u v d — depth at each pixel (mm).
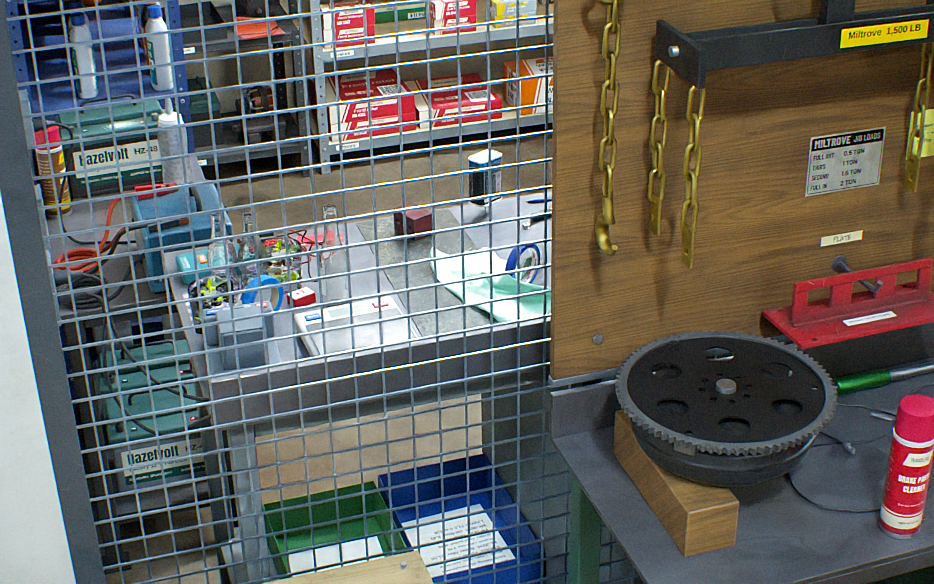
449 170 5625
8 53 2015
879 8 2327
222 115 5817
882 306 2502
